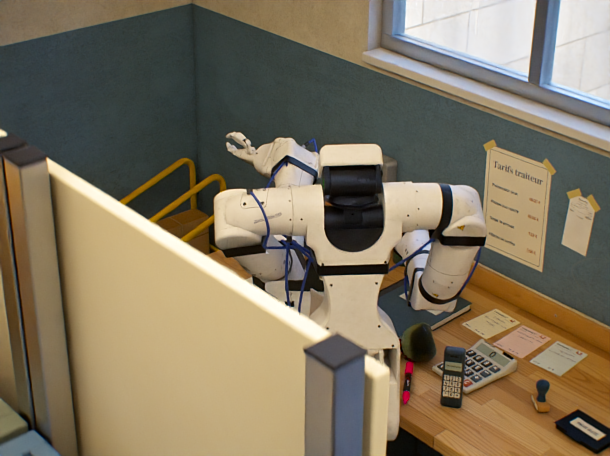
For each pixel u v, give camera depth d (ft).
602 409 8.600
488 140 9.680
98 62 11.892
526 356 9.235
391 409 7.746
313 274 10.033
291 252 8.121
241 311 2.805
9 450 3.674
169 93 12.670
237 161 12.684
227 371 2.945
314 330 2.630
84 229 3.340
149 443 3.434
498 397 8.727
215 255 10.719
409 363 9.023
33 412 3.793
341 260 7.420
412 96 10.231
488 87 9.649
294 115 11.641
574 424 8.341
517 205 9.643
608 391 8.809
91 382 3.630
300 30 11.163
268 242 7.622
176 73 12.637
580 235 9.212
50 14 11.311
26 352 3.685
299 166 8.678
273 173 8.785
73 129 11.976
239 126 12.452
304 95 11.418
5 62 11.162
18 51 11.215
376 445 2.560
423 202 7.360
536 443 8.226
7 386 4.229
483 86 9.670
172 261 2.995
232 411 2.987
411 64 10.163
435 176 10.311
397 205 7.333
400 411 8.557
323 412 2.440
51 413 3.683
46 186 3.360
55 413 3.695
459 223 7.429
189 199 13.428
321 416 2.450
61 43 11.512
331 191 7.332
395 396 7.723
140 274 3.155
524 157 9.423
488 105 9.452
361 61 10.615
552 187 9.292
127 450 3.573
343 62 10.814
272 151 9.038
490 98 9.420
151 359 3.258
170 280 3.034
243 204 7.311
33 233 3.388
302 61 11.282
